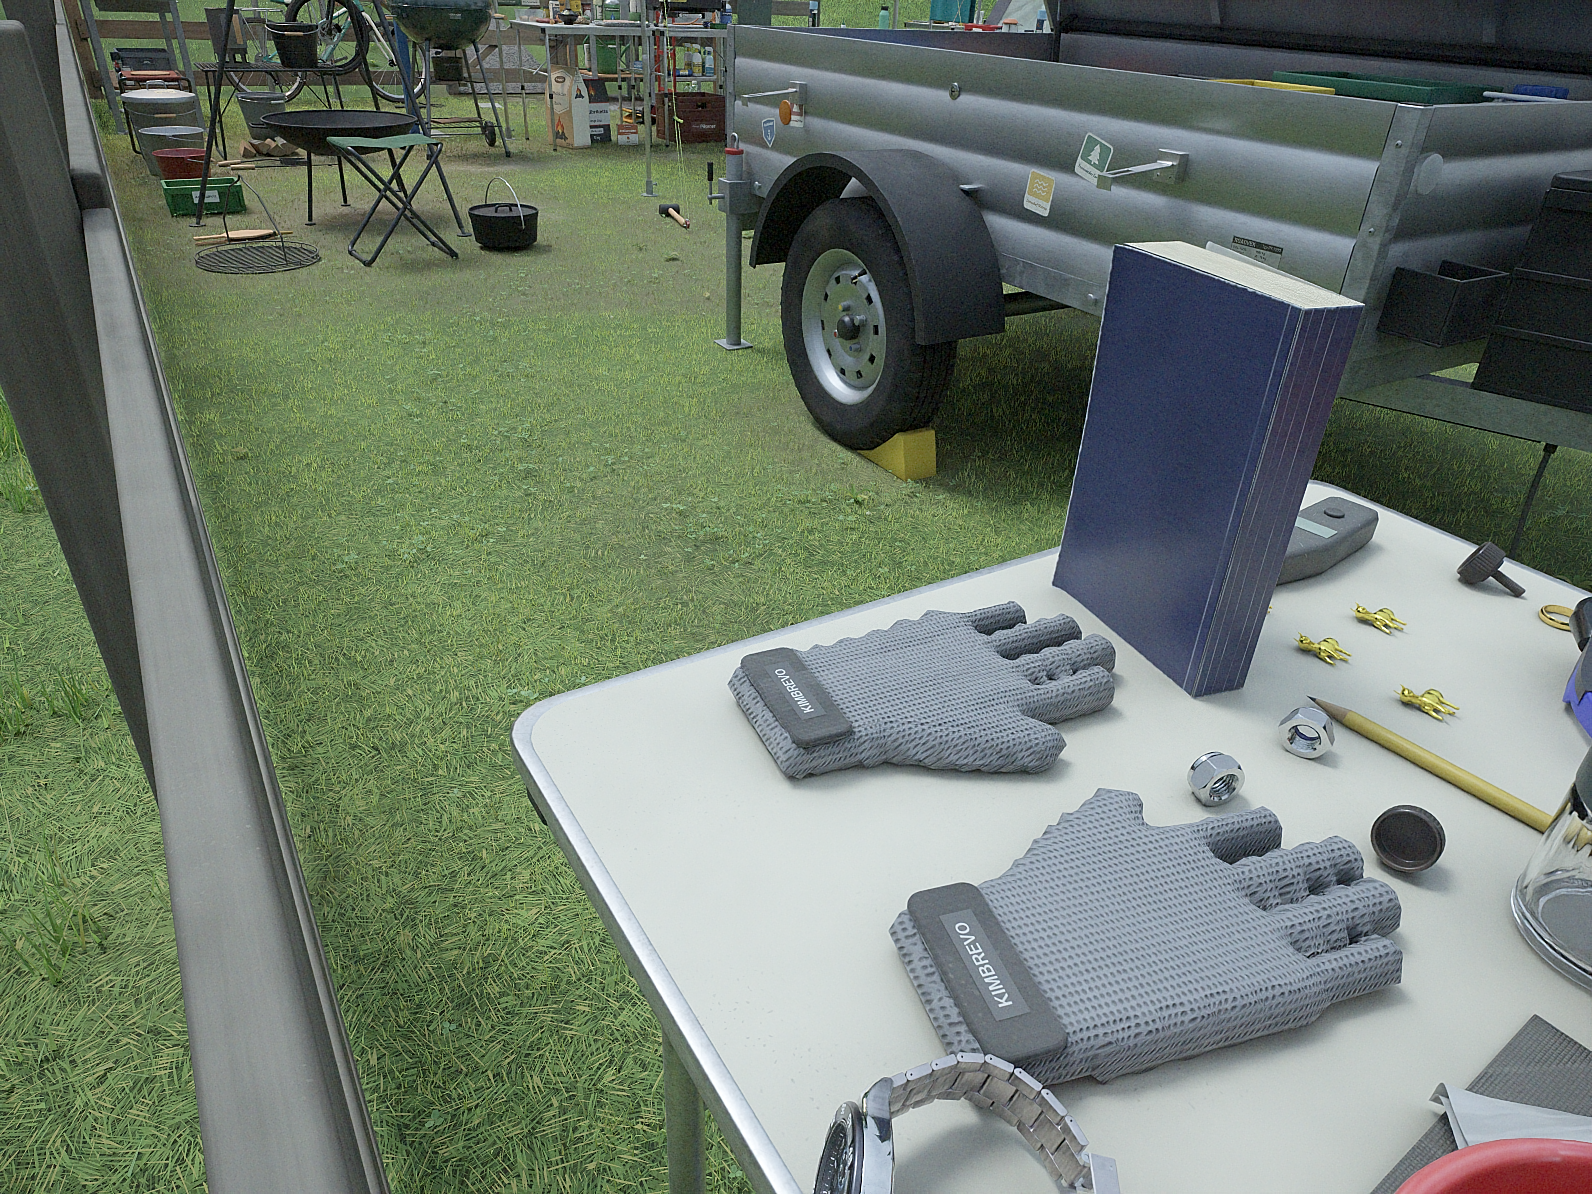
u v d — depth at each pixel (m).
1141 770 0.427
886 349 2.317
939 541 2.162
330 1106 0.200
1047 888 0.343
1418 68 2.546
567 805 0.394
